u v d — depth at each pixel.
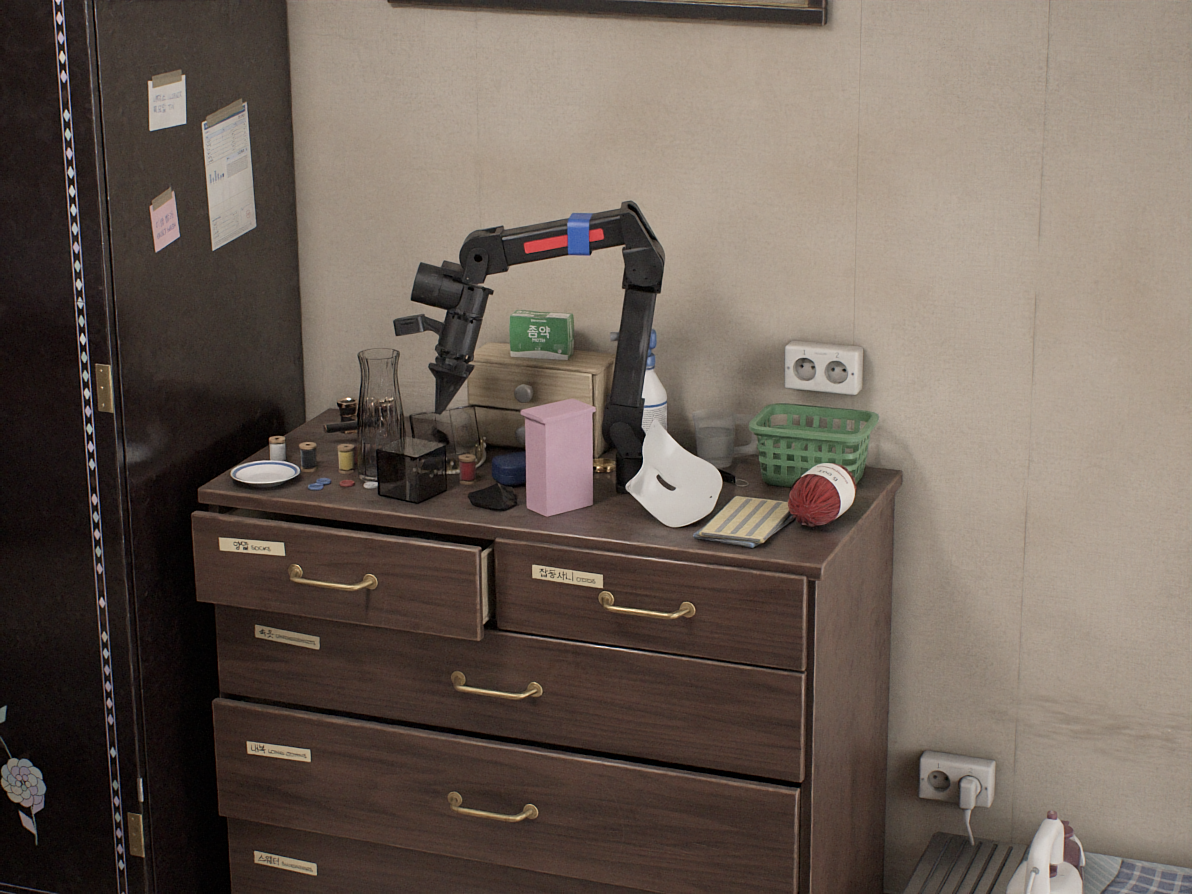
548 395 4.097
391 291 4.296
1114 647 4.003
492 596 3.862
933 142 3.873
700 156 4.020
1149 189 3.773
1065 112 3.786
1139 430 3.886
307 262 4.339
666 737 3.795
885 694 4.134
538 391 4.102
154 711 4.031
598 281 4.148
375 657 3.946
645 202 4.077
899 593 4.112
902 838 4.240
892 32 3.847
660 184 4.059
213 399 4.107
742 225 4.027
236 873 4.170
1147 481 3.904
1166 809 4.050
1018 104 3.808
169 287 3.939
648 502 3.833
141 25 3.783
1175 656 3.970
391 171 4.229
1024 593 4.032
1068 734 4.075
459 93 4.142
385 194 4.246
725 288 4.069
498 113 4.127
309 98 4.246
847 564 3.810
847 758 3.936
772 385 4.088
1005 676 4.086
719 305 4.082
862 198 3.941
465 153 4.170
